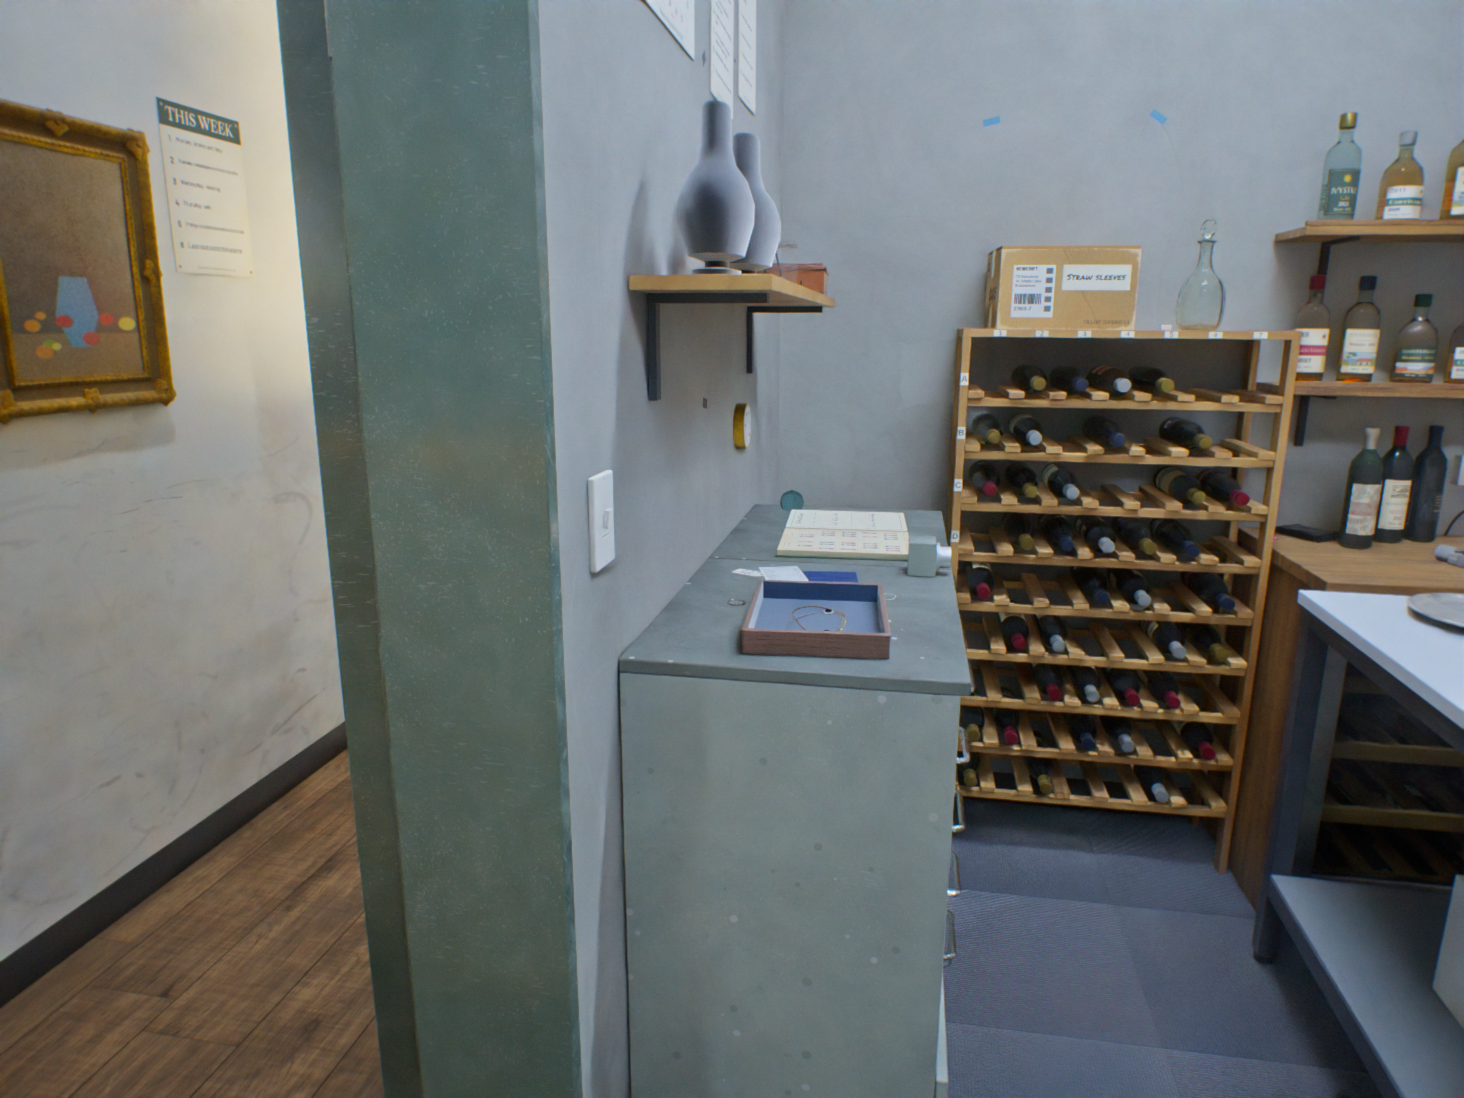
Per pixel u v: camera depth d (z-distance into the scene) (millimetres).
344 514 1179
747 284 1195
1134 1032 1943
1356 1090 1790
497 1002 1139
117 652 2265
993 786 2577
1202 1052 1888
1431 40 2255
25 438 1998
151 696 2376
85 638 2172
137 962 2139
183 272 2416
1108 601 2387
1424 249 2359
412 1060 1371
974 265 2560
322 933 2250
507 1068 1160
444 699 1055
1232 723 2425
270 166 2724
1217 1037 1928
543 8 915
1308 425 2501
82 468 2143
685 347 1564
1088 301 2276
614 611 1238
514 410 963
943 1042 1387
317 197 1092
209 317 2515
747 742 1247
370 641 1220
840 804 1244
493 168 910
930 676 1192
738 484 2129
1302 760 2031
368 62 908
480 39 885
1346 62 2298
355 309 969
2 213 1886
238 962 2144
